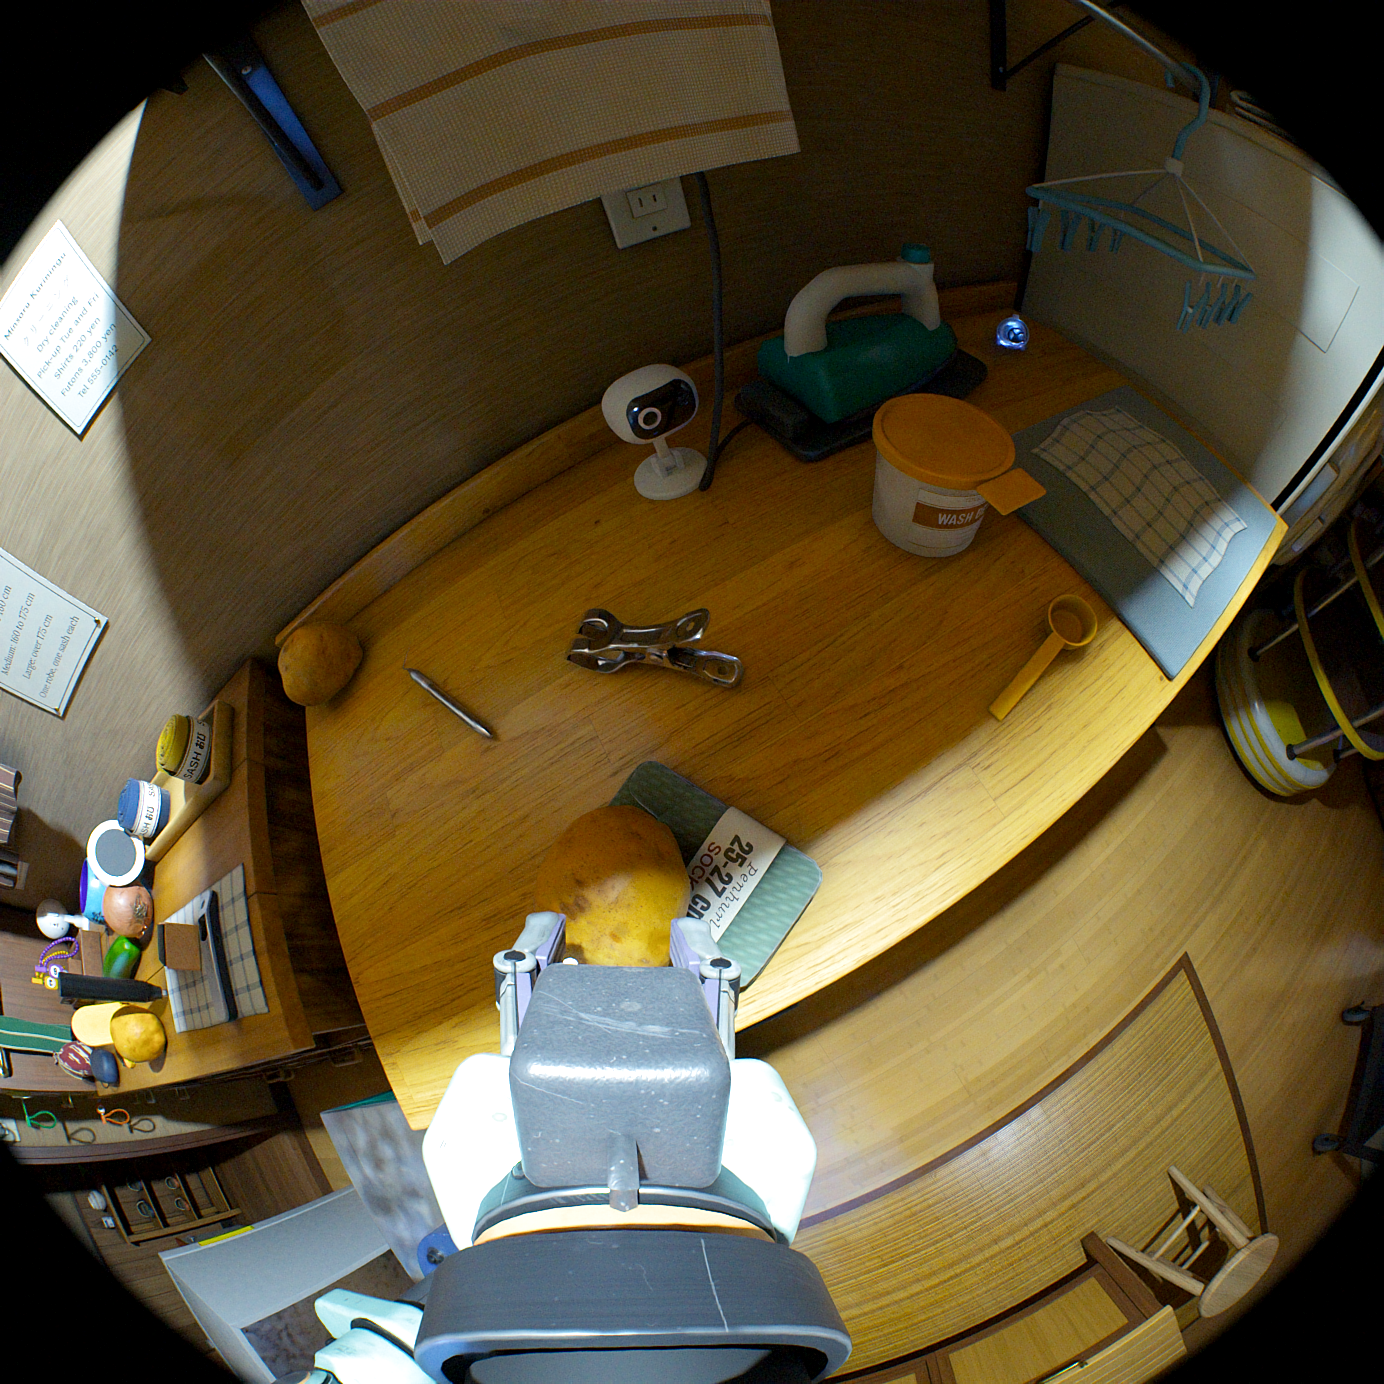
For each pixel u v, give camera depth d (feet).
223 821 0.991
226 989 0.742
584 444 1.345
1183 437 0.980
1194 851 2.592
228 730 1.099
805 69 0.481
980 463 0.771
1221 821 2.582
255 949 0.807
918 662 0.935
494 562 1.297
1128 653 0.830
